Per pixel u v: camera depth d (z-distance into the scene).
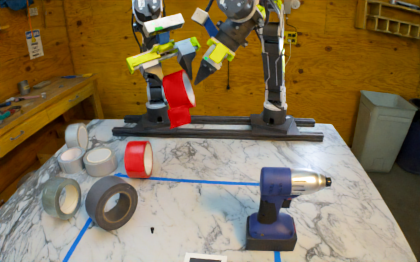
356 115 2.341
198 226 0.562
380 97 2.066
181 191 0.677
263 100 2.459
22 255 0.455
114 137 0.978
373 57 2.023
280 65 0.735
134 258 0.480
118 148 0.898
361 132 2.070
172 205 0.628
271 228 0.465
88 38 2.420
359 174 0.695
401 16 1.750
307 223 0.547
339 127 2.443
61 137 2.275
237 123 1.032
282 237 0.461
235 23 0.448
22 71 1.863
